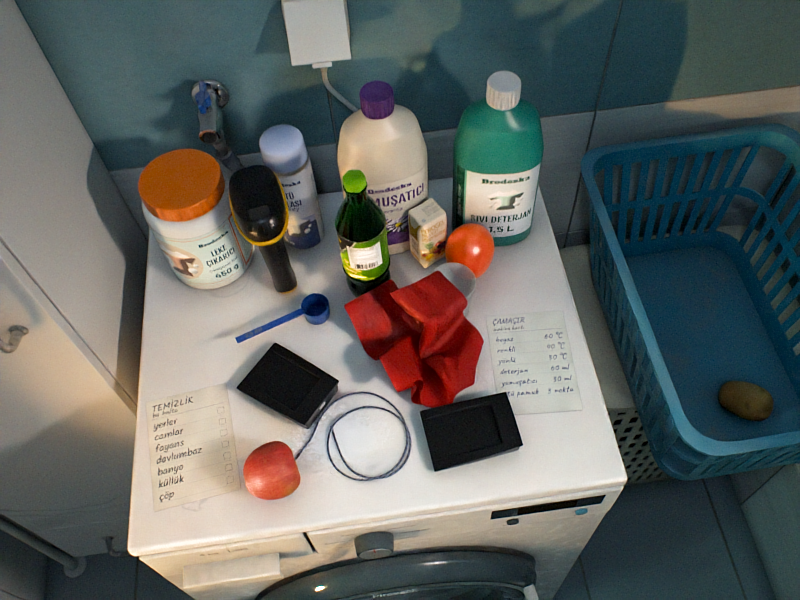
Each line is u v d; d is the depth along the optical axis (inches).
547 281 41.02
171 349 39.58
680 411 36.45
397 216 39.49
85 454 46.14
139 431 37.11
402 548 39.97
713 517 66.71
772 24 41.15
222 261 39.82
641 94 44.25
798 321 50.24
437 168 47.25
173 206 36.19
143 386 38.45
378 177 36.70
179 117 41.04
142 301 46.60
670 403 36.72
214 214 37.34
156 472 35.91
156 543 34.10
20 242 31.38
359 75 40.28
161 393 38.20
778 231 47.95
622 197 48.90
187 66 38.32
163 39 36.81
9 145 31.55
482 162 36.62
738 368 48.25
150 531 34.41
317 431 36.73
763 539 63.60
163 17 35.80
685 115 46.24
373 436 36.48
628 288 40.40
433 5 37.25
